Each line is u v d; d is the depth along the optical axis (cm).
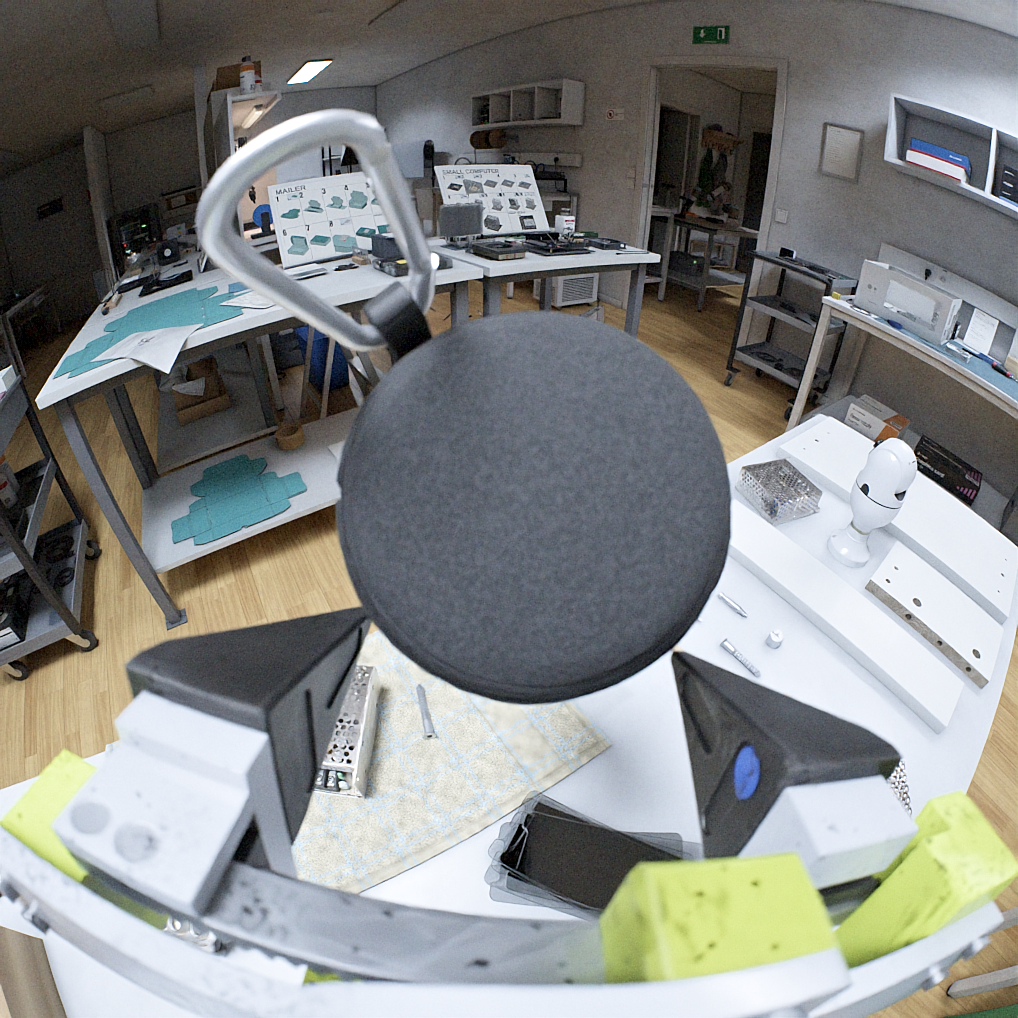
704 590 8.6
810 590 45.9
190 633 130.8
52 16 69.9
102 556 153.0
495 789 32.7
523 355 8.8
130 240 446.8
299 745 7.0
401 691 38.9
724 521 8.6
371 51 355.5
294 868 6.7
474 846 29.5
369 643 42.4
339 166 610.5
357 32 283.4
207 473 160.4
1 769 79.5
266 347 213.9
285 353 273.1
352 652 10.4
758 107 425.8
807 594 45.5
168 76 259.6
